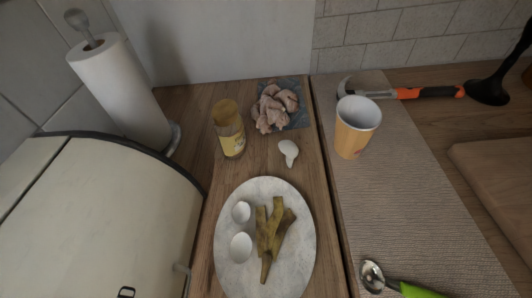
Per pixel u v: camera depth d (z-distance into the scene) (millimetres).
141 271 247
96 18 481
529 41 396
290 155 407
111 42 345
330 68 610
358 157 417
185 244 323
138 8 528
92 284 210
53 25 389
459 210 332
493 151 369
